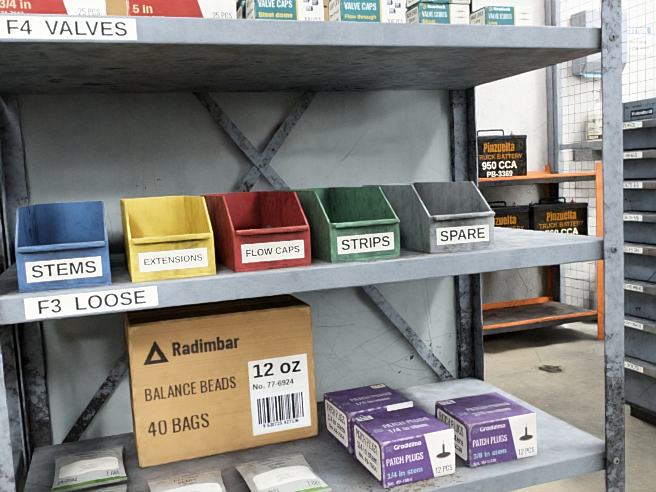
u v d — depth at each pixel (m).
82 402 1.259
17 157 1.175
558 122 3.732
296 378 1.179
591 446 1.098
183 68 0.992
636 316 2.330
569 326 3.845
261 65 1.002
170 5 0.842
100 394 1.253
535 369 3.066
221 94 1.295
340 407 1.144
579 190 3.928
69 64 0.913
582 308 3.648
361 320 1.427
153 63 0.939
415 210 1.016
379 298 1.417
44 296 0.791
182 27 0.816
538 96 3.787
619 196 1.038
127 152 1.248
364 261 0.930
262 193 1.148
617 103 1.022
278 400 1.171
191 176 1.289
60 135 1.209
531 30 0.972
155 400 1.101
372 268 0.923
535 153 3.811
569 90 3.850
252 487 0.983
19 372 1.207
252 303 1.214
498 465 1.046
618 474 1.082
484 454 1.046
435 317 1.483
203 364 1.123
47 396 1.236
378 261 0.926
